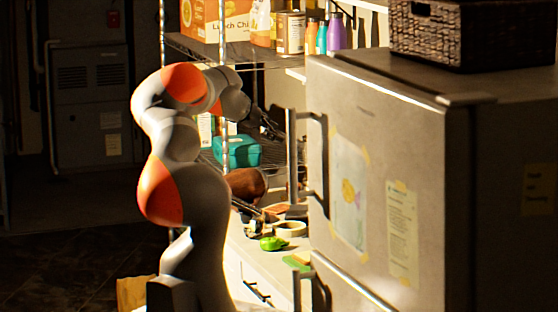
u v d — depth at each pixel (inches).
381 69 101.37
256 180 164.44
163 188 118.43
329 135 105.59
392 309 97.57
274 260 142.58
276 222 154.65
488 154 88.11
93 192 296.22
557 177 91.45
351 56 107.67
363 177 99.66
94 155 314.92
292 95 197.07
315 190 109.72
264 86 209.20
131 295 190.64
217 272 121.85
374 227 98.50
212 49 183.00
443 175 86.97
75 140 311.76
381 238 97.42
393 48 108.83
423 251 90.74
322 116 106.83
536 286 91.89
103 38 315.30
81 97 311.18
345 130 102.40
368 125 98.06
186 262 120.00
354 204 101.79
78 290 226.42
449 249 87.61
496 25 100.26
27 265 239.21
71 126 310.75
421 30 104.34
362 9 169.79
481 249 88.93
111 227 267.91
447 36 100.46
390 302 96.83
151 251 252.19
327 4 176.29
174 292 118.12
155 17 318.68
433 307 89.94
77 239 258.08
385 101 94.83
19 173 311.72
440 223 87.90
